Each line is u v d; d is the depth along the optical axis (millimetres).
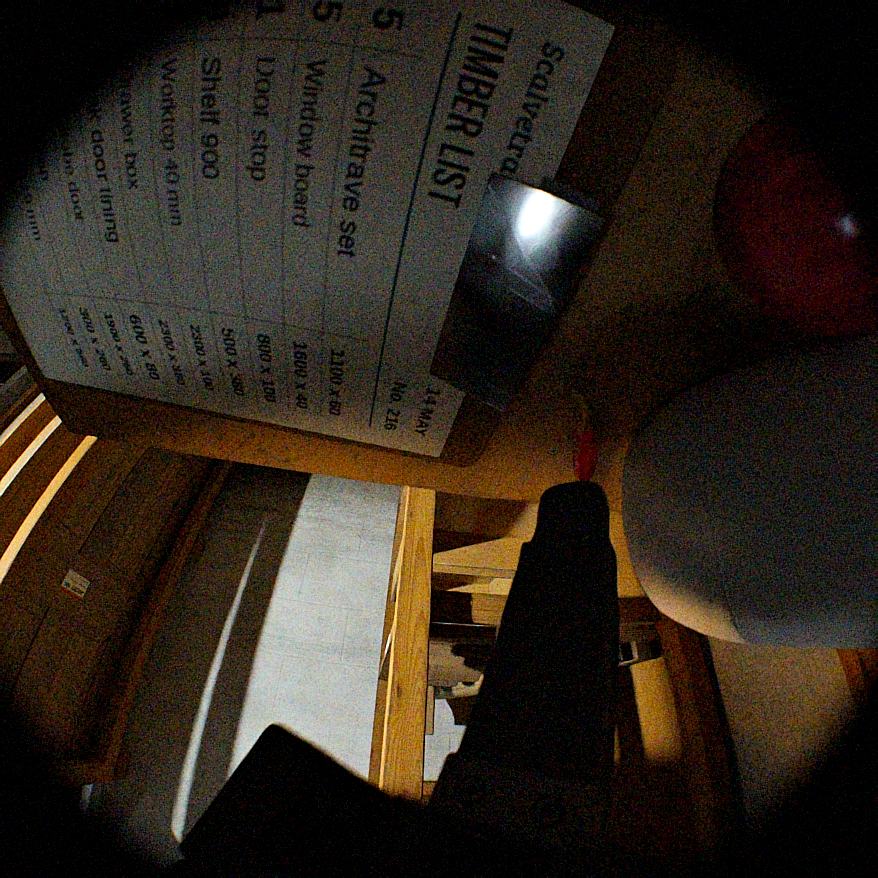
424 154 91
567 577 77
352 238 113
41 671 527
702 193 91
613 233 109
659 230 105
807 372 78
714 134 74
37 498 566
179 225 104
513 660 63
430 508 491
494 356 138
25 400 712
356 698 1077
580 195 96
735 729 305
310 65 68
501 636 70
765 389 91
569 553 83
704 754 292
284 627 1195
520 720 51
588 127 80
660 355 148
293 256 118
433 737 1026
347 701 1063
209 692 969
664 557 116
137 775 699
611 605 71
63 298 119
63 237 97
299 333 144
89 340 141
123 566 909
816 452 69
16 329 132
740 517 88
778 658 284
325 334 145
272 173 93
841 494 61
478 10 56
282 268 121
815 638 72
